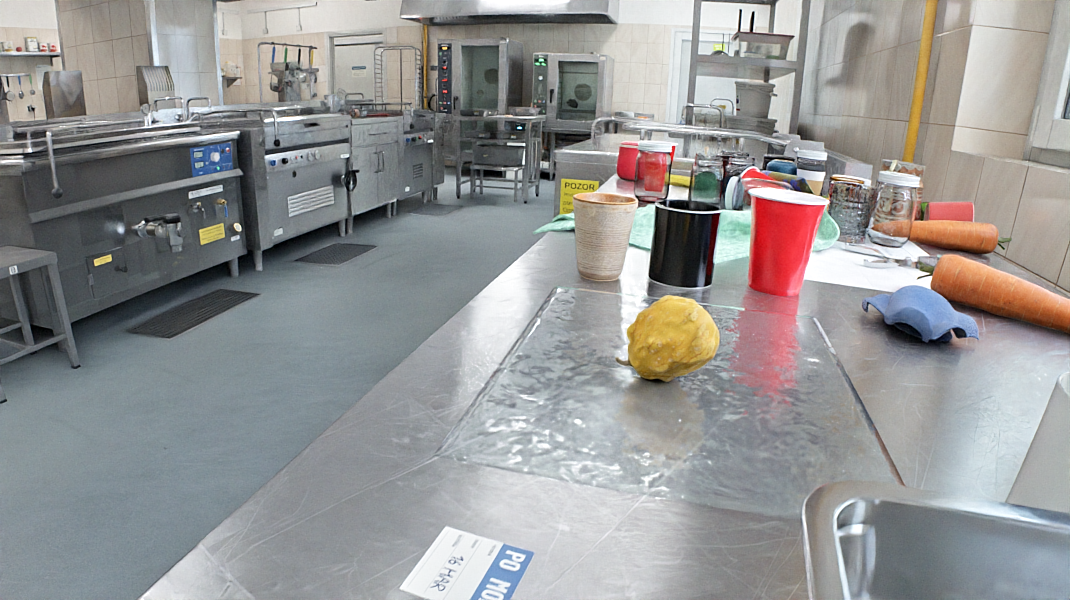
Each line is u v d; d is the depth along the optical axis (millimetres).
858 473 351
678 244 692
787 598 259
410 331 2829
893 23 1865
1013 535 208
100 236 2596
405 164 5391
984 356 523
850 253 912
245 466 1779
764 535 302
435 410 431
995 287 627
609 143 2220
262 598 261
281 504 326
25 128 2616
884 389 460
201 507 1584
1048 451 262
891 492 230
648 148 1236
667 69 7472
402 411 429
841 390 459
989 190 1167
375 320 2958
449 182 7518
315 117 4008
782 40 2919
